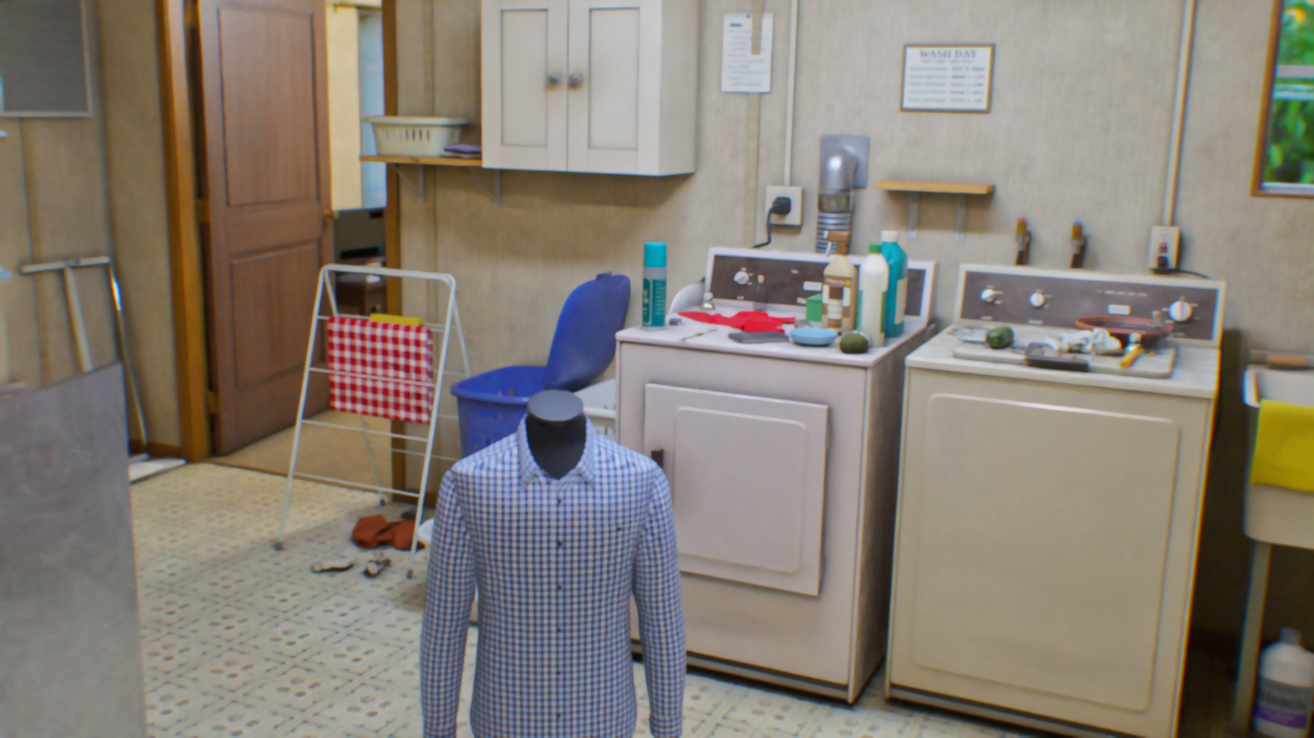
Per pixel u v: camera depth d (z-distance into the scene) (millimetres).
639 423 3258
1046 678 2977
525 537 2591
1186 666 3446
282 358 5681
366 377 4175
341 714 3083
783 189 3817
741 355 3100
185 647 3443
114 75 4984
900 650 3130
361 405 4205
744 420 3097
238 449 5404
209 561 4087
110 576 2659
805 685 3196
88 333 5097
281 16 5480
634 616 3371
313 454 5350
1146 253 3439
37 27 4720
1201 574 3527
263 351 5525
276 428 5668
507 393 4322
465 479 2627
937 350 3078
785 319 3462
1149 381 2764
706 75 3901
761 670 3246
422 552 4207
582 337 3894
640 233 4099
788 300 3639
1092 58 3410
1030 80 3489
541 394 2693
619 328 4142
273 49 5426
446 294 4477
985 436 2937
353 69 6435
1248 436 2910
